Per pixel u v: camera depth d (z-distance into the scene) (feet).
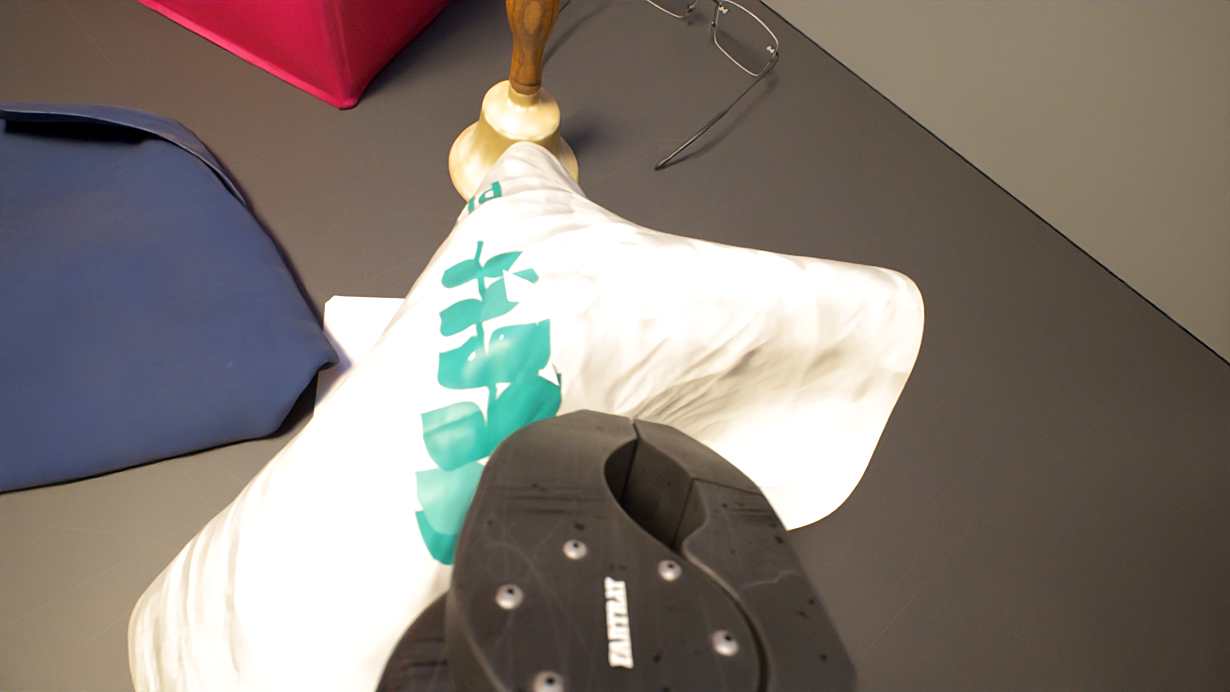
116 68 1.198
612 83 1.476
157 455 0.919
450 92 1.356
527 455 0.428
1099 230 1.553
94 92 1.167
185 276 0.981
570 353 0.629
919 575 1.145
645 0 1.624
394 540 0.589
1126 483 1.338
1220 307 1.491
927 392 1.317
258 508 0.643
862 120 1.624
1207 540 1.325
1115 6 1.259
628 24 1.572
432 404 0.596
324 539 0.595
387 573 0.589
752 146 1.496
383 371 0.638
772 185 1.459
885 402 0.862
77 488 0.906
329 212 1.175
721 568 0.353
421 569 0.596
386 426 0.597
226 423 0.933
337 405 0.646
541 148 1.077
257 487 0.663
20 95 1.132
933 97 1.601
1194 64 1.240
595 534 0.357
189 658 0.666
